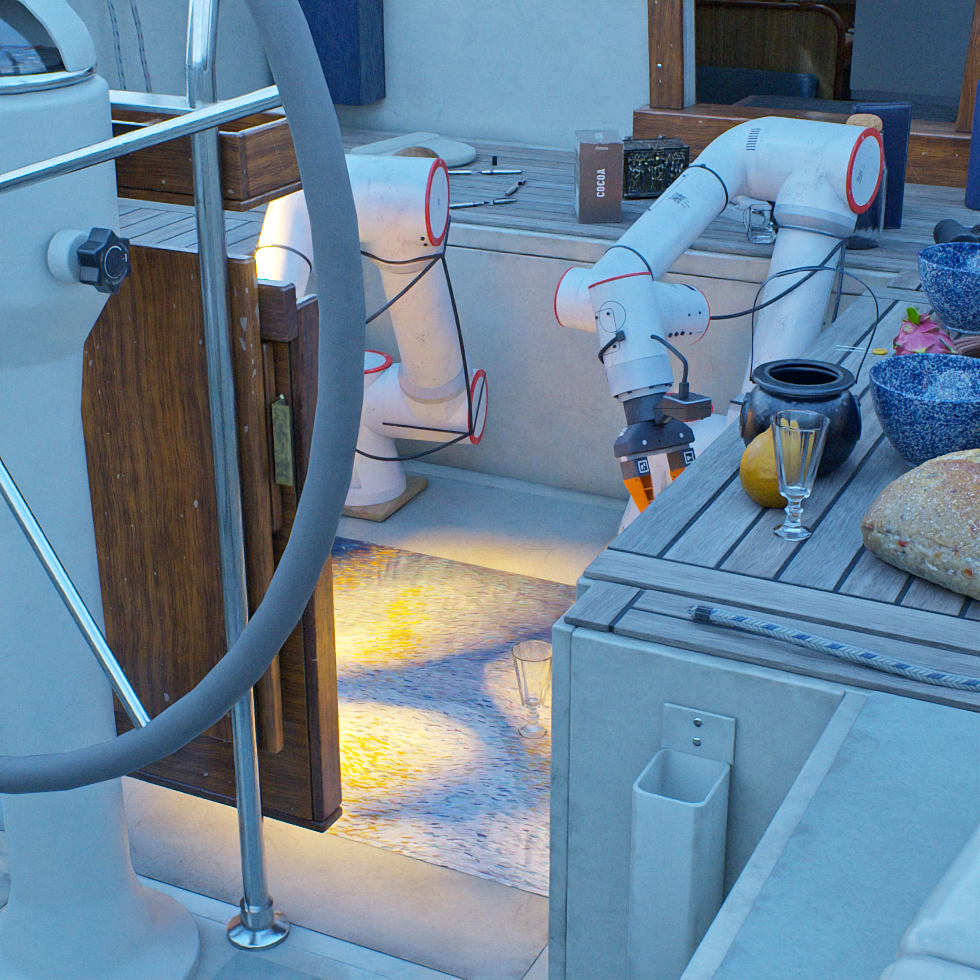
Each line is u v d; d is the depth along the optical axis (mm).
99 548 1616
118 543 1603
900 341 1840
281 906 1720
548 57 3201
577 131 2676
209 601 1576
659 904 1340
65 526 1427
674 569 1473
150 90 2983
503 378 2731
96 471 1583
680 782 1376
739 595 1425
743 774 1352
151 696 1655
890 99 5583
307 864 1787
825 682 1301
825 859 1076
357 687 2137
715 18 6117
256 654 1150
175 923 1661
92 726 1504
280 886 1751
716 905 1376
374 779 1938
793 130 2329
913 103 5554
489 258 2666
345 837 1831
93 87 1306
